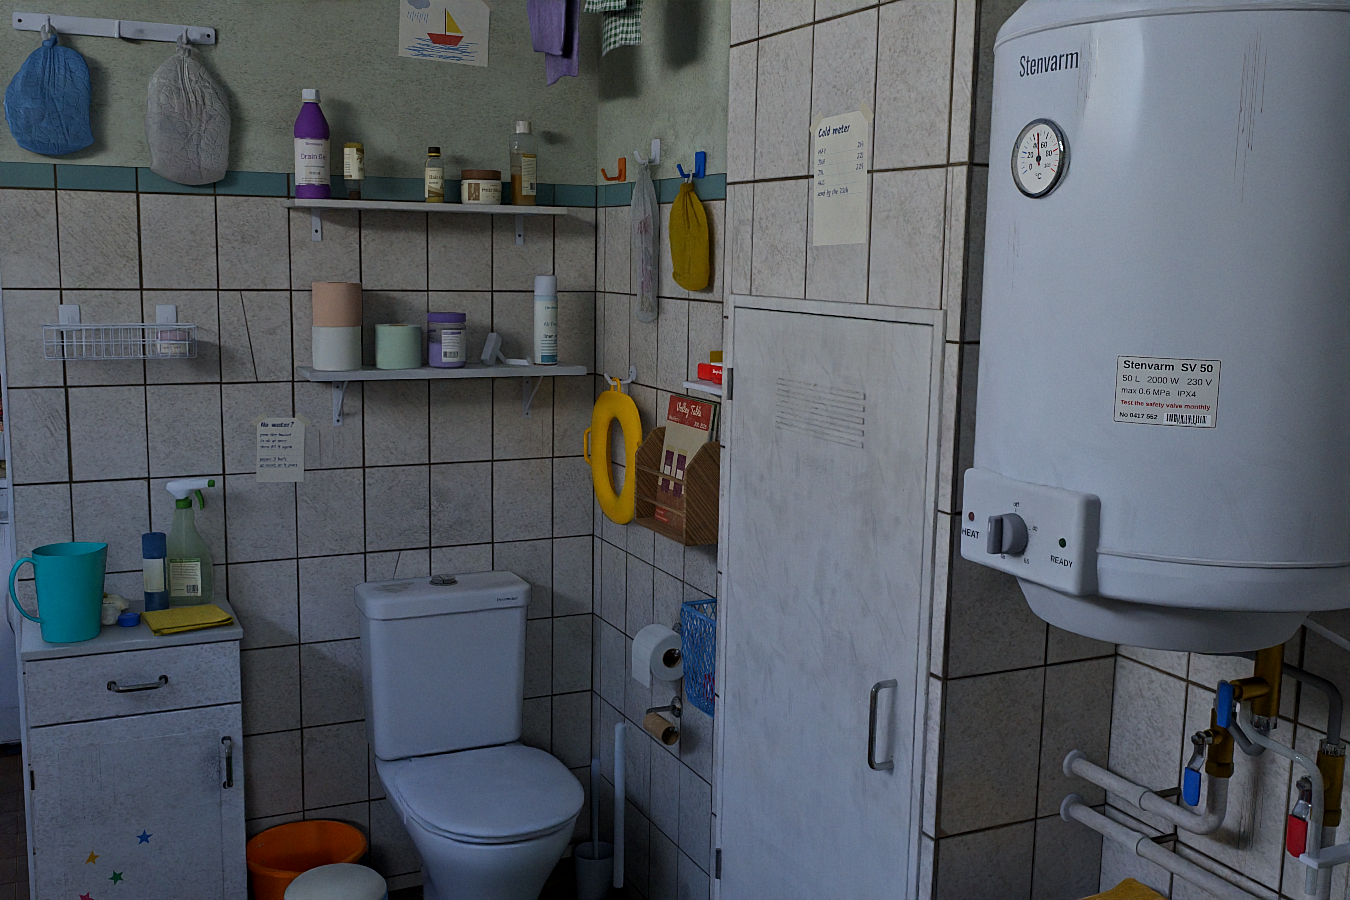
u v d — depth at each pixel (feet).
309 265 9.863
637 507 9.623
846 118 5.753
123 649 8.650
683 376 9.449
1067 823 5.736
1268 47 3.542
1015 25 4.057
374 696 9.996
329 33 9.693
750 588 6.724
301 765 10.369
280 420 9.925
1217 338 3.672
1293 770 4.930
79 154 9.108
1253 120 3.574
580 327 10.846
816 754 6.213
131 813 8.829
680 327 9.460
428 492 10.495
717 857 7.153
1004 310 4.151
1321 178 3.583
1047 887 5.738
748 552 6.725
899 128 5.416
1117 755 5.745
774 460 6.441
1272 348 3.651
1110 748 5.781
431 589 10.096
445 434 10.489
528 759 9.819
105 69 9.102
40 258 9.094
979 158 5.055
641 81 9.864
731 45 6.678
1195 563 3.763
